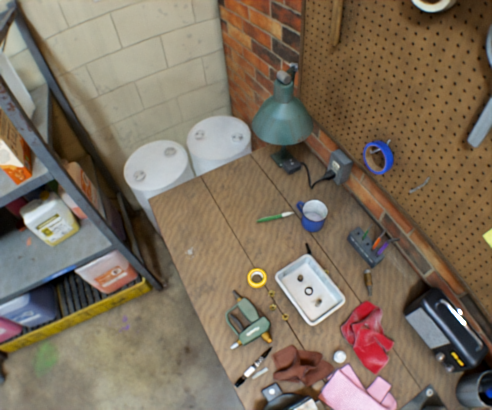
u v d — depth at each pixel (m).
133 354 1.627
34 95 1.182
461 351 0.601
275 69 1.195
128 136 1.733
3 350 1.552
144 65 1.451
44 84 1.240
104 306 1.724
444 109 0.541
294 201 1.099
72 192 0.975
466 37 0.413
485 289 0.595
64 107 1.340
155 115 1.721
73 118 1.411
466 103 0.483
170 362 1.592
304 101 1.065
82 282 1.779
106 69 1.361
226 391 1.478
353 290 0.885
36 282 1.212
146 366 1.582
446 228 0.671
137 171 1.624
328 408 0.692
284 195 1.118
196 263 0.989
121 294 1.720
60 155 1.574
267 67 1.249
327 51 0.811
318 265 0.905
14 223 1.419
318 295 0.886
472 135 0.472
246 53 1.367
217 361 1.582
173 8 1.290
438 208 0.675
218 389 1.487
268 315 0.868
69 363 1.593
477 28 0.400
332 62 0.816
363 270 0.919
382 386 0.699
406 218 0.807
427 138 0.622
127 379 1.537
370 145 0.785
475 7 0.365
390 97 0.676
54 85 1.231
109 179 1.835
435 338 0.681
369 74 0.705
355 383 0.720
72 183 0.951
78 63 1.261
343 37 0.720
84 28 1.153
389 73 0.641
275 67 1.187
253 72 1.400
